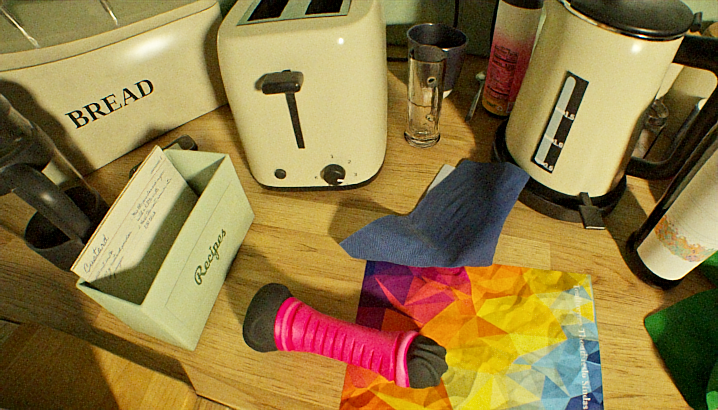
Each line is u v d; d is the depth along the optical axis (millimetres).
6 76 345
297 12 300
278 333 294
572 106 315
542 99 340
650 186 440
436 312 351
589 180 365
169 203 354
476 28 561
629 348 324
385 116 415
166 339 318
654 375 307
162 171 341
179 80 461
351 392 312
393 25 590
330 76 305
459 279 369
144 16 383
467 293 361
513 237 396
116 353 325
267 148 370
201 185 384
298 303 310
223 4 597
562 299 355
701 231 276
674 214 295
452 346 333
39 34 359
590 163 348
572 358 322
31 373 292
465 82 556
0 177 265
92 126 427
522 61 424
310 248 391
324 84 311
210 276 341
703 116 291
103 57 379
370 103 346
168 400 284
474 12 537
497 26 404
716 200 251
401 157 462
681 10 253
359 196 428
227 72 303
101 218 373
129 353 326
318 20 288
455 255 365
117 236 295
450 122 499
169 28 401
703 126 295
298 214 415
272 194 432
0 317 346
